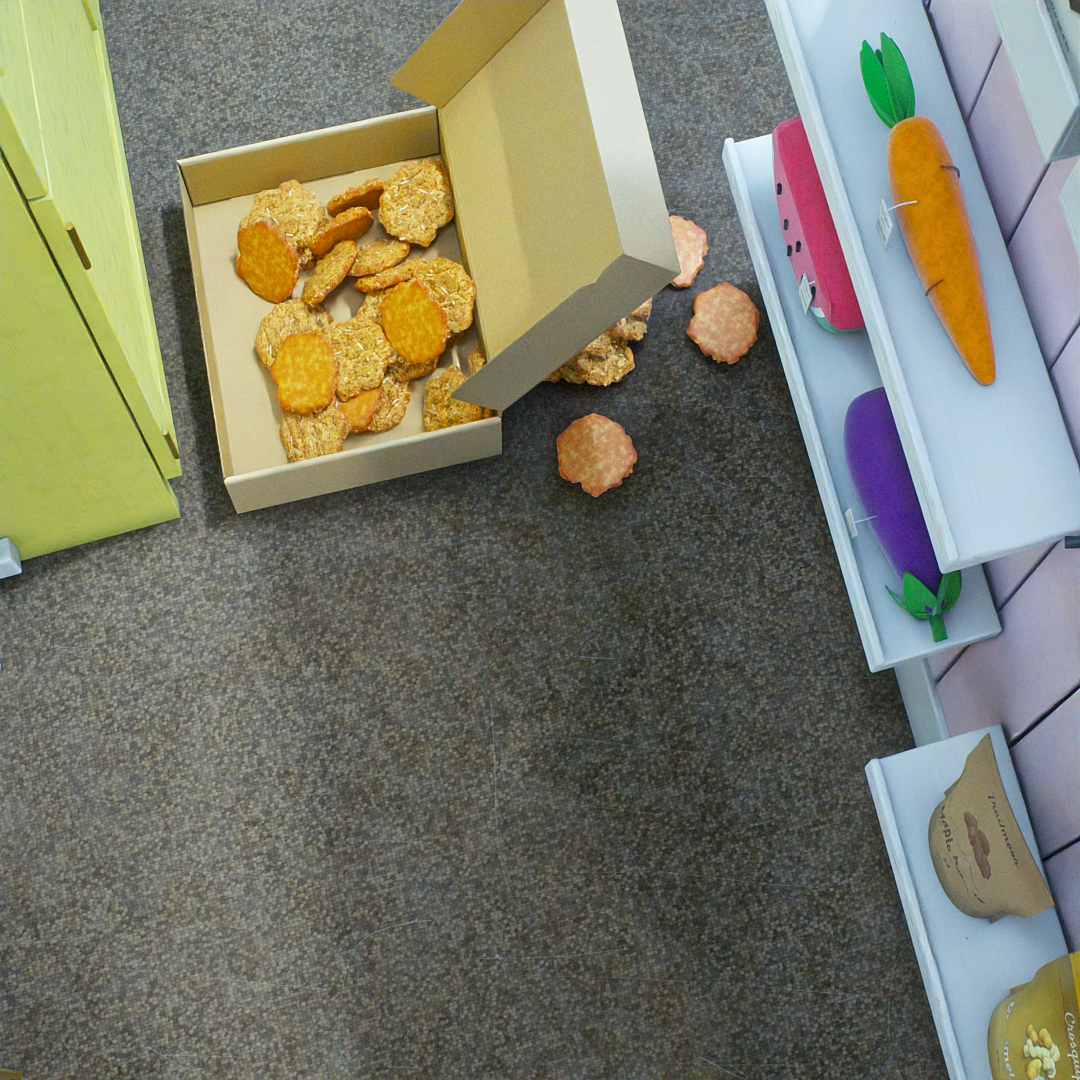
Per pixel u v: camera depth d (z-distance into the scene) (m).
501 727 1.954
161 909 1.891
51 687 1.955
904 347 1.371
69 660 1.964
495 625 1.985
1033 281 1.371
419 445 1.959
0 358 1.563
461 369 2.068
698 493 2.033
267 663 1.968
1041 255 1.344
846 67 1.438
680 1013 1.872
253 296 2.088
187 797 1.925
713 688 1.970
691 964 1.886
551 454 2.043
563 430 2.051
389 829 1.920
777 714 1.964
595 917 1.898
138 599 1.985
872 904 1.908
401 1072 1.849
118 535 2.005
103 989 1.866
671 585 2.002
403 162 2.141
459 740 1.949
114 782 1.928
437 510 2.021
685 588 2.002
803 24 1.449
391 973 1.878
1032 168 1.323
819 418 1.653
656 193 1.753
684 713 1.962
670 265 1.727
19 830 1.911
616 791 1.936
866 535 1.623
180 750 1.939
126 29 2.187
